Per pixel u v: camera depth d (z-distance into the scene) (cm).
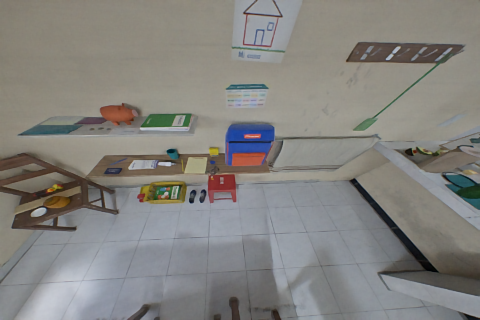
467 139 94.5
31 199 111.1
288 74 60.1
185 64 55.0
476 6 44.1
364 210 153.8
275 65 56.8
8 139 88.0
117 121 67.0
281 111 77.8
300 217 146.6
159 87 62.7
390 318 96.3
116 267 113.3
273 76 60.6
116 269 112.4
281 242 129.1
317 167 124.5
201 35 47.4
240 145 80.4
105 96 65.4
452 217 101.9
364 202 161.0
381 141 107.8
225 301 100.6
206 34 47.3
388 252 125.0
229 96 68.1
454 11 44.9
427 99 74.9
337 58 55.5
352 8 43.3
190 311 96.7
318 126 89.9
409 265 118.4
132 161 103.7
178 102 69.9
